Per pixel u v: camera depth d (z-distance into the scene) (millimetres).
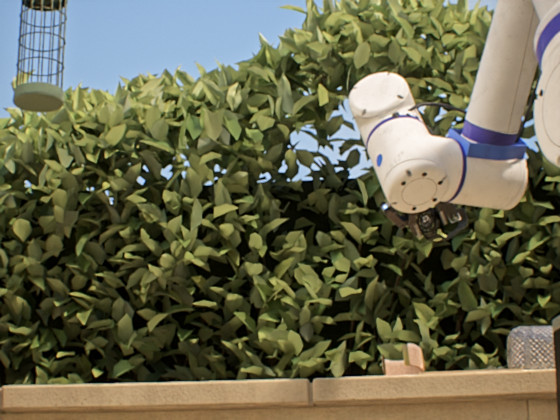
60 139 2913
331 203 2926
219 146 2975
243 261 2979
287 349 2717
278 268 2837
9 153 2941
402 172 2040
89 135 2891
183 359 2930
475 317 2732
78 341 2906
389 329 2753
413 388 2260
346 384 2276
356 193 2954
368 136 2137
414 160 2044
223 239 2862
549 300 2747
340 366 2754
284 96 2892
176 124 2918
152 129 2895
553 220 2732
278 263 2968
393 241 2820
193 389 2305
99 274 2808
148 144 2914
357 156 2986
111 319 2991
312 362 2696
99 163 2915
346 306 2921
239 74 3100
